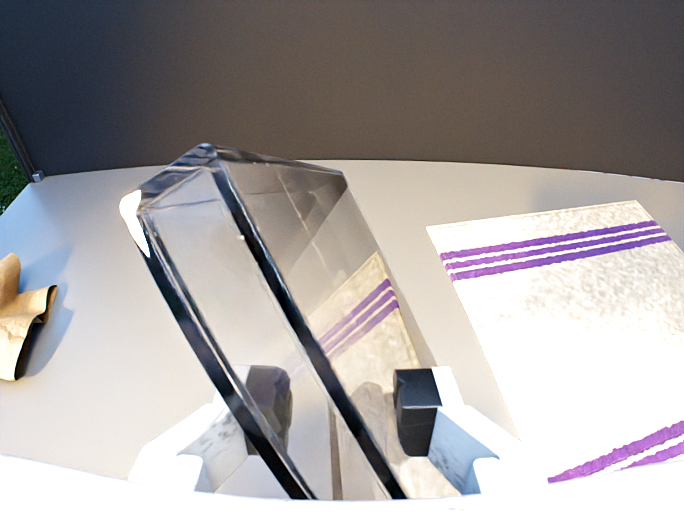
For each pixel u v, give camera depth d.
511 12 0.475
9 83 0.564
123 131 0.646
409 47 0.532
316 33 0.525
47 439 0.340
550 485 0.058
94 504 0.051
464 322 0.437
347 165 0.662
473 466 0.071
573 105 0.564
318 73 0.570
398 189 0.611
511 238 0.522
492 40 0.510
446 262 0.496
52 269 0.518
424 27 0.508
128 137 0.655
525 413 0.353
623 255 0.493
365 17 0.505
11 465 0.056
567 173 0.641
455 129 0.621
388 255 0.513
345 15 0.504
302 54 0.549
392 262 0.505
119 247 0.544
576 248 0.505
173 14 0.501
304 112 0.617
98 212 0.608
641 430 0.322
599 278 0.466
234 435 0.089
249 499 0.058
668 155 0.597
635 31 0.460
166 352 0.421
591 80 0.528
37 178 0.697
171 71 0.568
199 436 0.078
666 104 0.531
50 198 0.653
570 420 0.342
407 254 0.513
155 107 0.614
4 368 0.365
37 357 0.411
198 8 0.497
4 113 0.598
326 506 0.057
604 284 0.458
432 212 0.571
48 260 0.532
